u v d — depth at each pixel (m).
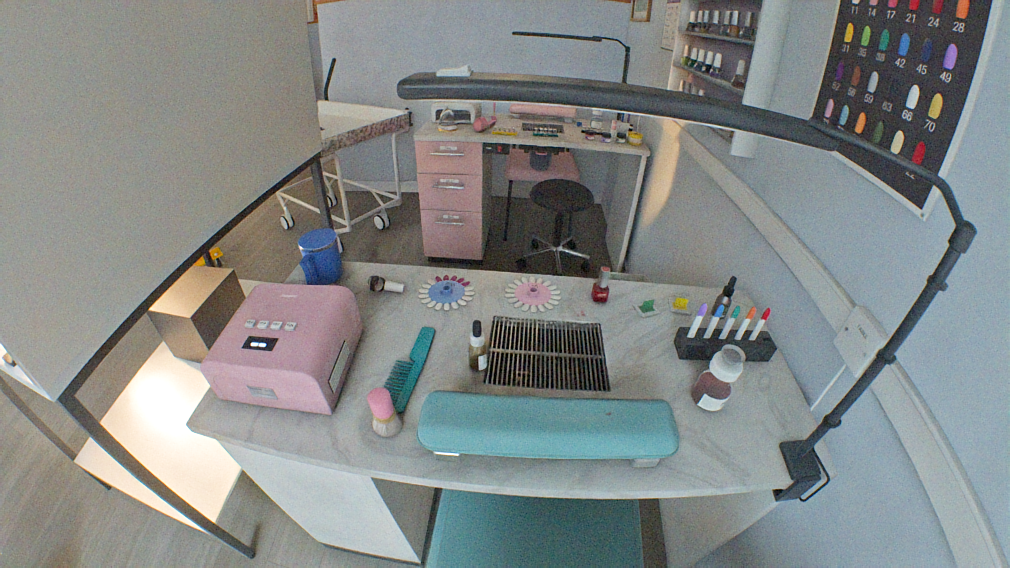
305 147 1.163
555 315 0.781
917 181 0.378
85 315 0.461
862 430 0.468
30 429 1.033
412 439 0.550
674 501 1.051
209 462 0.959
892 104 0.407
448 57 2.381
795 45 0.650
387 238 2.448
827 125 0.295
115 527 0.864
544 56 2.339
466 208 1.960
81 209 0.437
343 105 2.305
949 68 0.283
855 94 0.487
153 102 0.551
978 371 0.273
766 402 0.605
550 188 1.998
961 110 0.281
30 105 0.299
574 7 2.123
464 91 0.317
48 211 0.372
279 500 0.751
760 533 0.674
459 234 2.056
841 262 0.567
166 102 0.584
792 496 0.498
